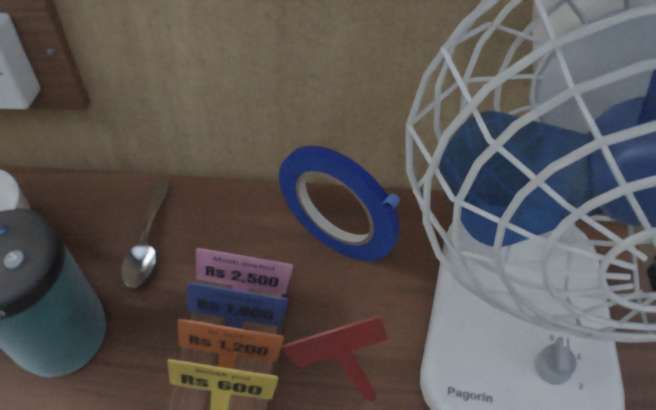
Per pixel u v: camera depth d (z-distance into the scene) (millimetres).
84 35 456
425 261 512
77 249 508
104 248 510
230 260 328
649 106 247
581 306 442
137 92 505
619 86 295
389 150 546
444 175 570
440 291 452
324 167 438
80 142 562
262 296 311
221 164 577
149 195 556
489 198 566
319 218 506
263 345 307
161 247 514
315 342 310
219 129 537
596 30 174
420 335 462
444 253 484
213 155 566
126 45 463
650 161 233
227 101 508
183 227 530
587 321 433
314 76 481
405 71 471
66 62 463
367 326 310
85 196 553
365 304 480
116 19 443
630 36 271
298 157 451
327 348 321
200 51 465
